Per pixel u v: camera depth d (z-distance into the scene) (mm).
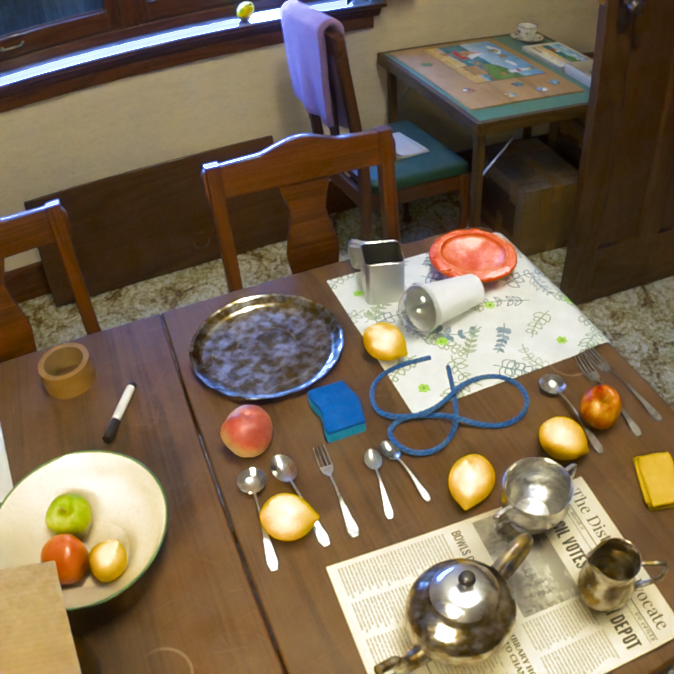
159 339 1327
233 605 914
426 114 2924
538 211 2613
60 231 1290
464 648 752
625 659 806
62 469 1012
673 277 2606
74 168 2484
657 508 977
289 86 2616
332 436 1109
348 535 990
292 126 2731
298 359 1259
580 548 937
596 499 996
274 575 946
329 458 1092
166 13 2399
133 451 1124
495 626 761
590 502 993
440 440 1109
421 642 776
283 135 2742
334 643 867
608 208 2257
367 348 1226
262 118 2660
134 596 926
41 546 964
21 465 1109
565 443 1022
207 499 1048
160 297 2676
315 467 1084
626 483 1020
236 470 1087
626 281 2514
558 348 1247
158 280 2759
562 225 2700
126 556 924
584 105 2186
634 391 1146
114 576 909
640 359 2283
